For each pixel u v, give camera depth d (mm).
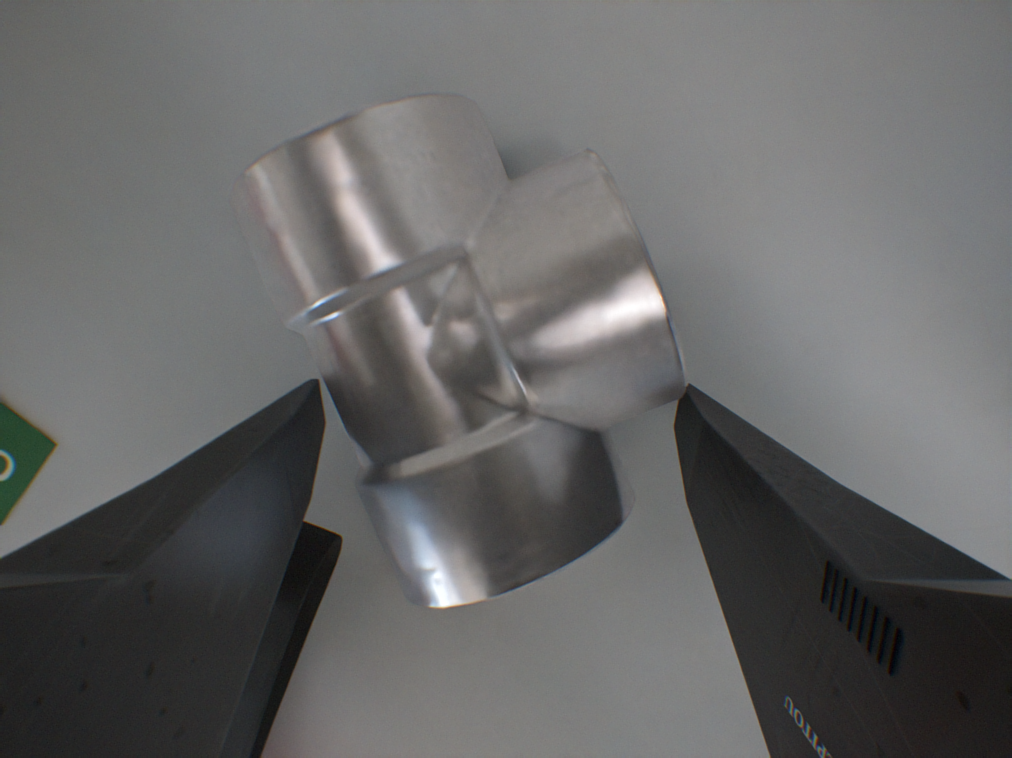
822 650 82
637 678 156
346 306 104
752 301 143
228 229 147
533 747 160
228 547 93
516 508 104
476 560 105
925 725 66
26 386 155
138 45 143
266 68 142
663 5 136
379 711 161
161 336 152
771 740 96
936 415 144
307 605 143
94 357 153
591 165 105
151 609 77
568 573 154
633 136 139
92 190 148
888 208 138
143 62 143
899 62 134
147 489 88
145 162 146
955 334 141
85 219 149
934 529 147
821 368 144
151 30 142
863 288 141
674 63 137
